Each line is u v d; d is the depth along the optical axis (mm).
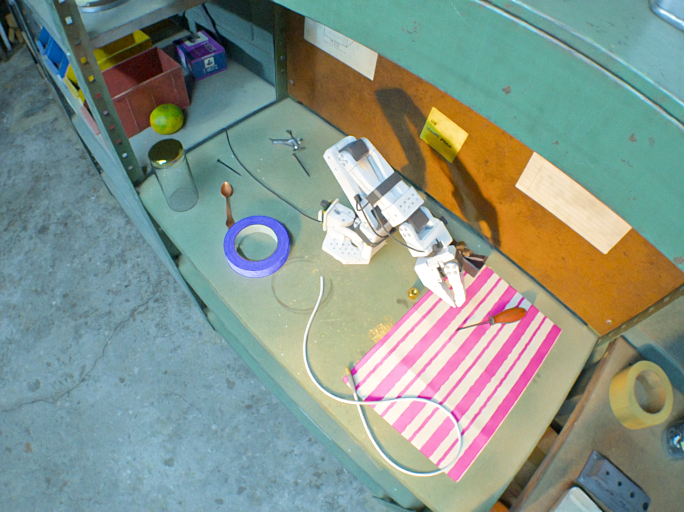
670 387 532
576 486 488
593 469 491
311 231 755
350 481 1205
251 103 951
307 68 841
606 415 552
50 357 1314
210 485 1153
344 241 730
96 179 1815
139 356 1370
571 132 78
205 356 1401
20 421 1158
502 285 720
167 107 834
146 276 1554
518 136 90
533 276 718
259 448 1242
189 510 1097
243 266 675
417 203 561
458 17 81
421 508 762
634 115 65
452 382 614
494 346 653
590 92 69
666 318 543
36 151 1902
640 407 513
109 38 541
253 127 902
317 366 616
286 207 781
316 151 872
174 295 1522
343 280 704
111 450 1168
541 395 608
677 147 61
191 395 1316
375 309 678
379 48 104
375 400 592
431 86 634
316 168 844
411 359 632
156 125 830
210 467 1187
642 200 73
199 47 971
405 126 740
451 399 598
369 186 551
